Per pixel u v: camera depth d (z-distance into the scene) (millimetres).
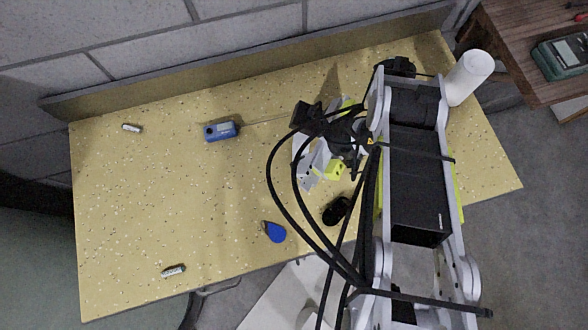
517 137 1550
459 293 207
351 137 433
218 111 643
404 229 268
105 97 594
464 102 646
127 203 583
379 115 314
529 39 647
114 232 567
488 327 1286
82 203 584
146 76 582
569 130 1561
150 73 584
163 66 590
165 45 543
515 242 1392
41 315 552
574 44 599
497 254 1376
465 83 559
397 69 396
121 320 790
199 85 643
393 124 313
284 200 584
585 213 1431
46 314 562
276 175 599
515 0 679
